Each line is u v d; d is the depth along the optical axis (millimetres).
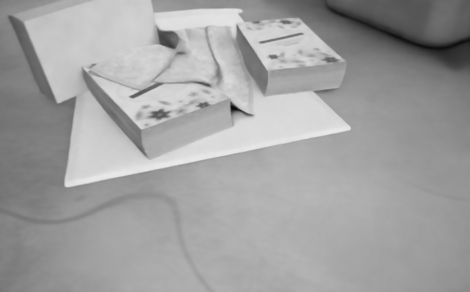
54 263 301
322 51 523
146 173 385
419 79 546
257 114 463
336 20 743
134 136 393
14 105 492
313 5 818
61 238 321
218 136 428
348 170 388
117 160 394
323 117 459
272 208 346
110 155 400
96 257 305
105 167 385
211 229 327
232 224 331
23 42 453
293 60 498
